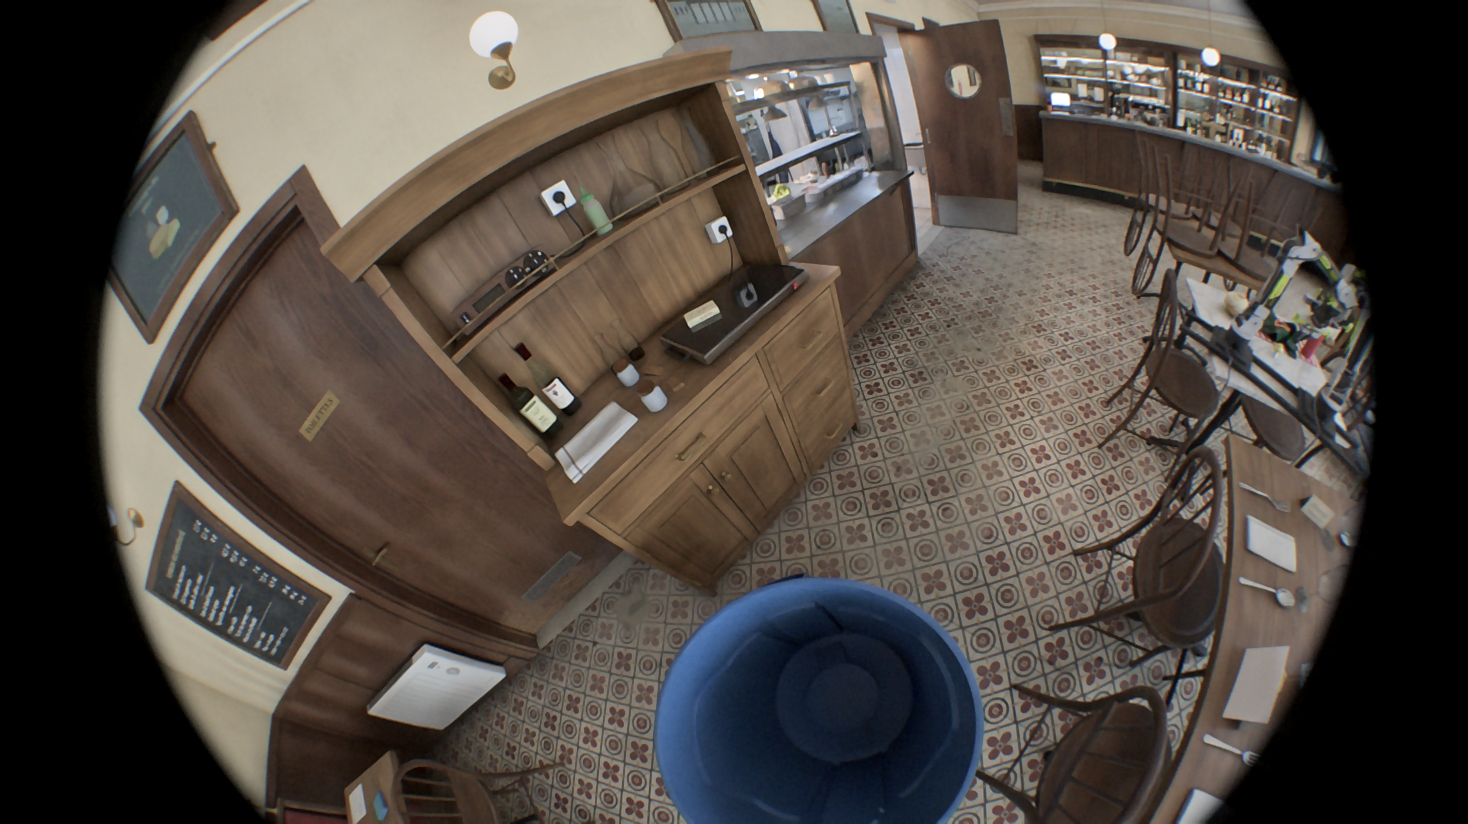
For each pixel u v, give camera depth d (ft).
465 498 3.456
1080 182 8.035
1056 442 3.890
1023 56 8.781
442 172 1.505
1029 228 8.077
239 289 0.919
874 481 4.896
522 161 2.079
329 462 2.097
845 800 1.375
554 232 2.951
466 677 3.209
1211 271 1.742
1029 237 7.739
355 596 2.134
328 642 1.712
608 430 2.946
